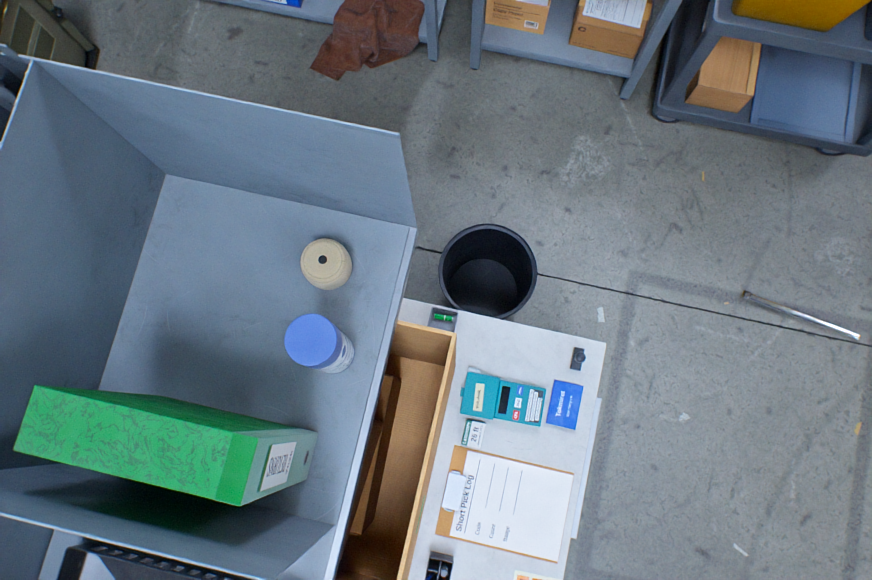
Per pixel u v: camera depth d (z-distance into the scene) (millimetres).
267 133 912
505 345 1994
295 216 1216
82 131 971
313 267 1125
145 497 993
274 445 869
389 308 1182
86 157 993
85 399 805
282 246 1206
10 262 883
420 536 1900
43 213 926
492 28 2947
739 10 2293
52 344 1010
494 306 2959
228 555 788
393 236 1206
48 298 977
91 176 1015
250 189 1210
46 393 807
